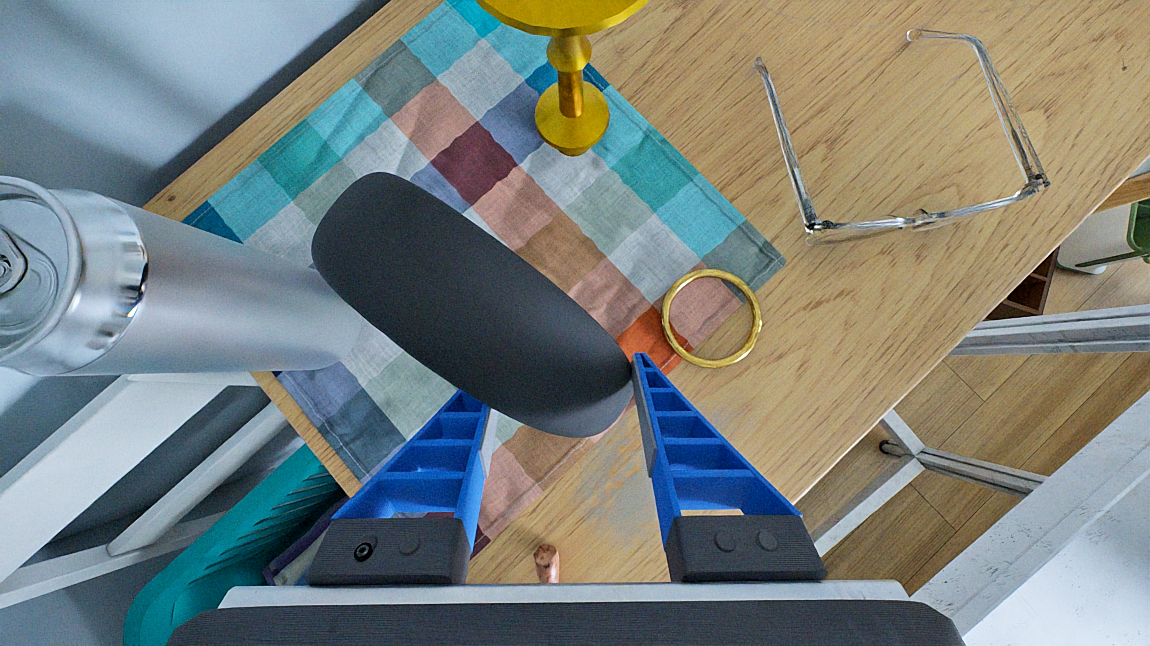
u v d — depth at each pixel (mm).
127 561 530
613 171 285
